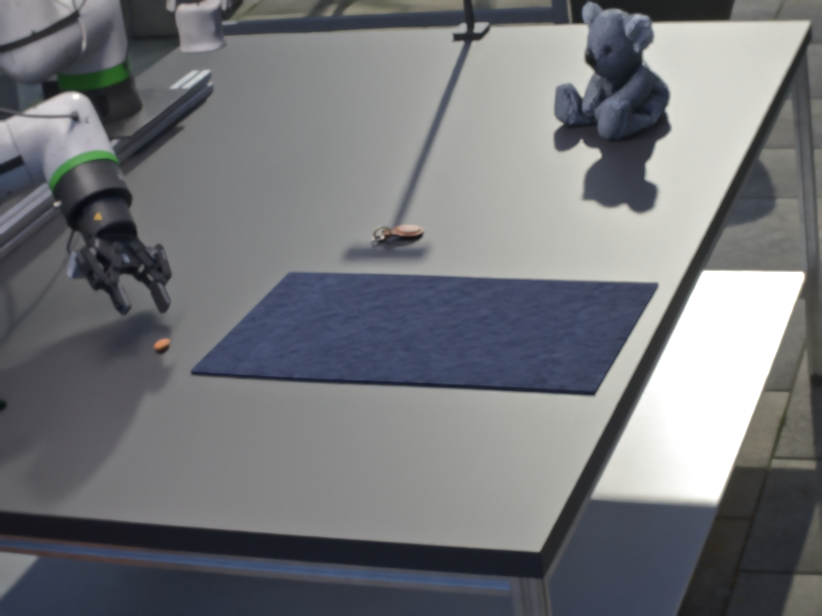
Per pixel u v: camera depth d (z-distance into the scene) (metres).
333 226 2.868
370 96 3.432
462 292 2.572
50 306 2.733
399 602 2.847
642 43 3.032
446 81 3.453
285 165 3.151
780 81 3.217
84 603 2.956
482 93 3.361
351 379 2.374
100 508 2.160
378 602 2.855
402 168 3.060
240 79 3.644
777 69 3.278
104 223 2.585
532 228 2.756
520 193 2.890
